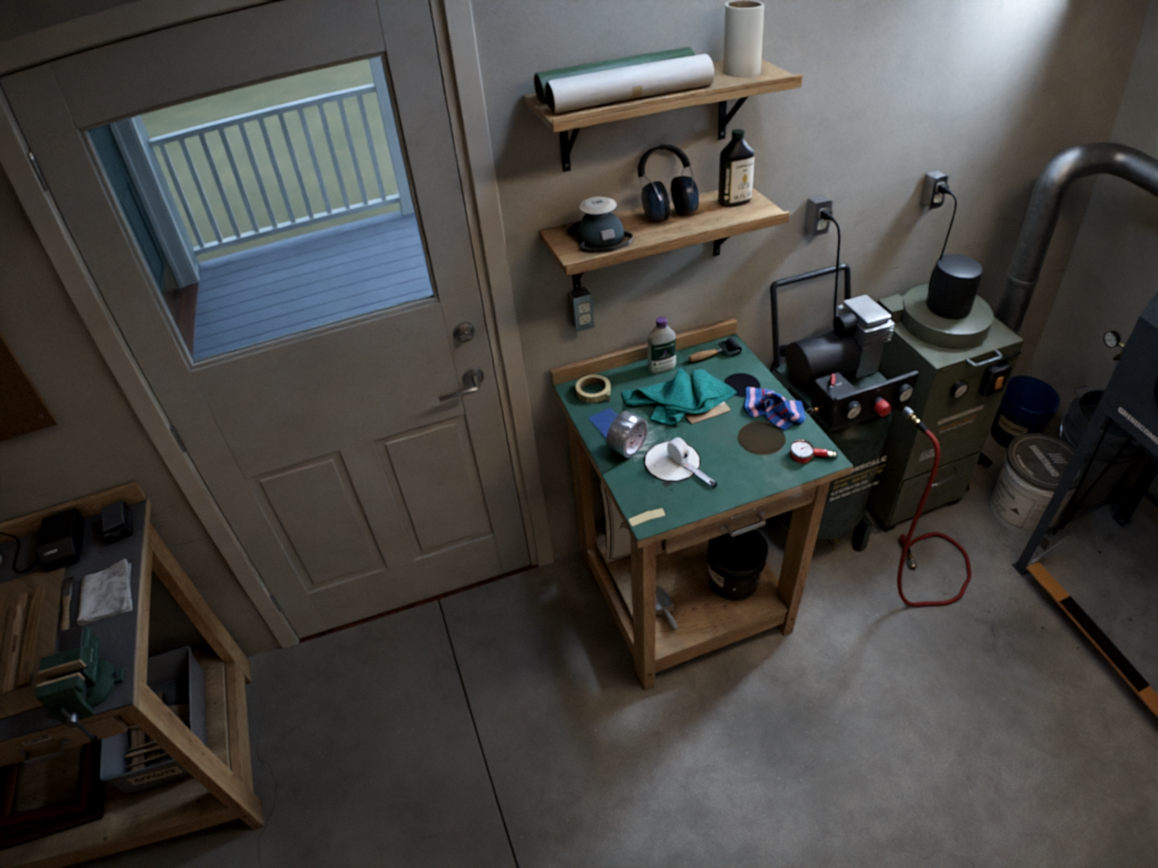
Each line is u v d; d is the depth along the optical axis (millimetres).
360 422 2157
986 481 2976
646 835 2104
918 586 2645
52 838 1988
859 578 2695
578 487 2525
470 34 1572
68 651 1501
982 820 2025
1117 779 2047
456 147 1742
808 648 2508
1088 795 2027
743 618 2436
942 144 2224
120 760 2139
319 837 2151
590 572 2808
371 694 2503
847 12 1836
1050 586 2485
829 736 2274
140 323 1735
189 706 2163
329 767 2317
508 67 1661
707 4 1712
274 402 2014
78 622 1713
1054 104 2267
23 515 1940
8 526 1905
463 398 2231
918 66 2011
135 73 1393
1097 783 2049
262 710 2477
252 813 2119
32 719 1529
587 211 1829
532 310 2116
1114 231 2566
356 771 2304
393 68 1577
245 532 2267
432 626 2689
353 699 2493
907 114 2108
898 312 2424
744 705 2379
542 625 2662
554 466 2548
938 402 2394
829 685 2401
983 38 2016
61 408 1791
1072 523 2777
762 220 1909
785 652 2505
